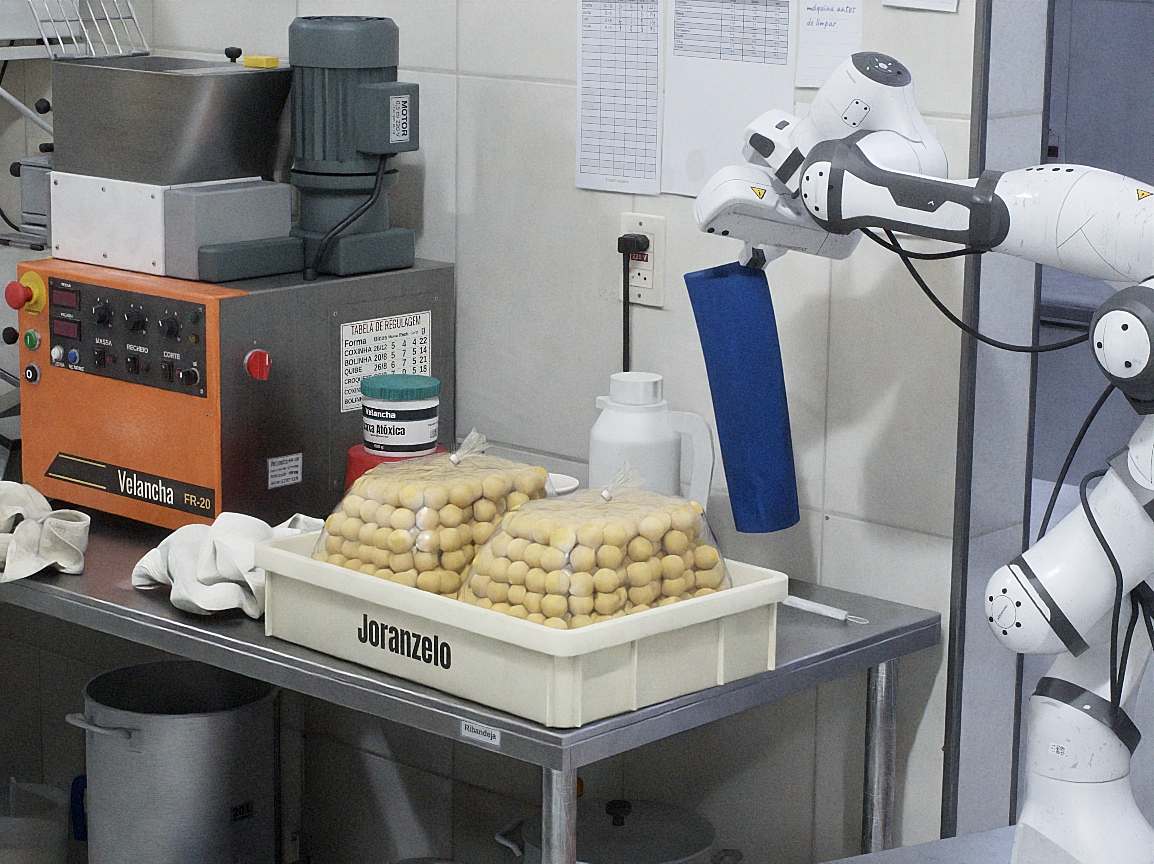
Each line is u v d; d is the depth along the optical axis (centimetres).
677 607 301.6
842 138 299.5
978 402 340.0
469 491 320.1
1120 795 297.9
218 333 357.1
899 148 300.1
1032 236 286.3
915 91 336.8
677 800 379.4
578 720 293.9
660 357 370.2
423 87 392.7
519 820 366.9
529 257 383.6
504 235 386.2
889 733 343.6
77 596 345.5
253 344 362.0
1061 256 285.5
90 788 386.3
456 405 397.3
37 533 355.6
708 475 351.7
